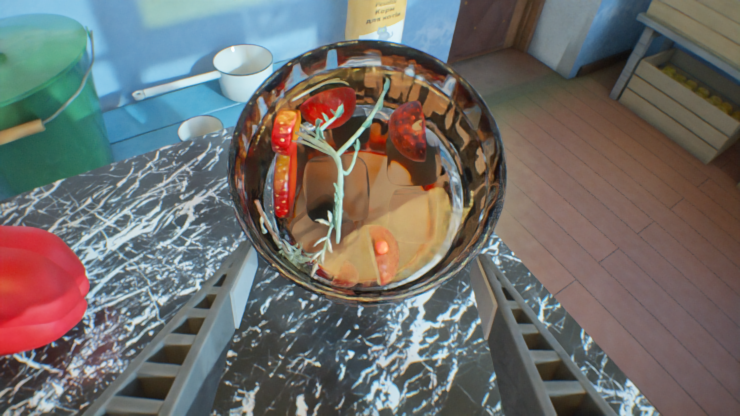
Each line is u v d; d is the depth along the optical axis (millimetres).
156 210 333
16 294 213
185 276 297
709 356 1181
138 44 920
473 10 1924
